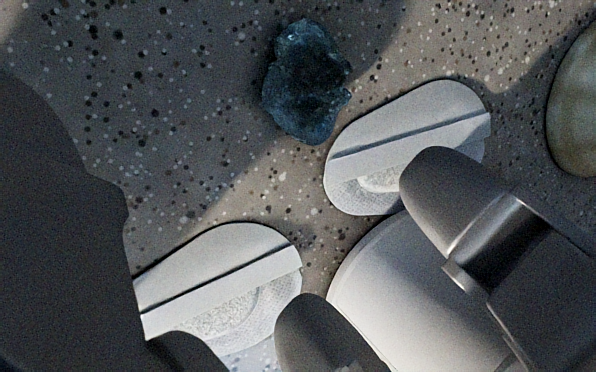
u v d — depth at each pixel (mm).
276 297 202
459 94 209
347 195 202
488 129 220
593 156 240
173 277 180
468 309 162
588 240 100
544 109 236
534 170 247
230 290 191
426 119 205
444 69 204
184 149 169
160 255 178
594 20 231
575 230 102
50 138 54
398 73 195
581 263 87
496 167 235
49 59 144
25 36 139
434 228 122
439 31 197
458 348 157
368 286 194
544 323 87
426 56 198
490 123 219
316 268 209
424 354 164
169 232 176
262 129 178
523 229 116
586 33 227
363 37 184
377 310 186
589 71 224
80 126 153
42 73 144
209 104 167
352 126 192
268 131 180
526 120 233
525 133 236
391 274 189
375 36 186
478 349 153
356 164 196
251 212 188
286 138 184
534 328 88
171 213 174
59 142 55
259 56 169
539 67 226
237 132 175
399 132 201
